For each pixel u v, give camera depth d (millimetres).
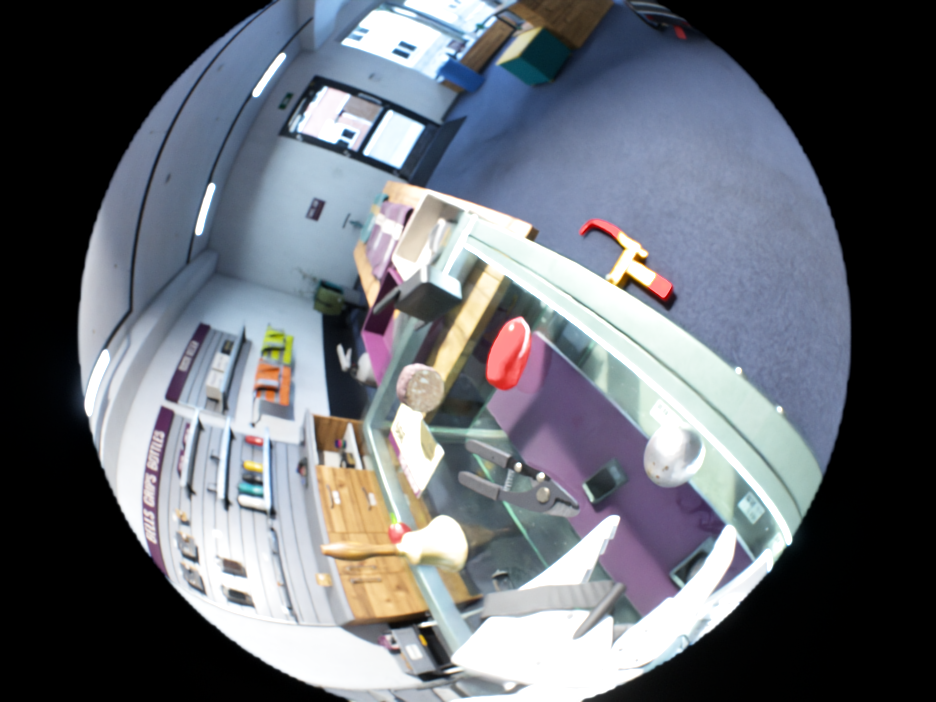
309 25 1549
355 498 1636
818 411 361
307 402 2750
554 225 1685
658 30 910
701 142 902
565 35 1608
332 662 659
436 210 1015
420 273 393
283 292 4401
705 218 923
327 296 3606
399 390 392
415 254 1076
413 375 382
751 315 724
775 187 572
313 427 2168
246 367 2600
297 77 2644
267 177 3373
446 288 403
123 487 548
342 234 4390
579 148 1616
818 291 423
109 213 488
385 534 1495
